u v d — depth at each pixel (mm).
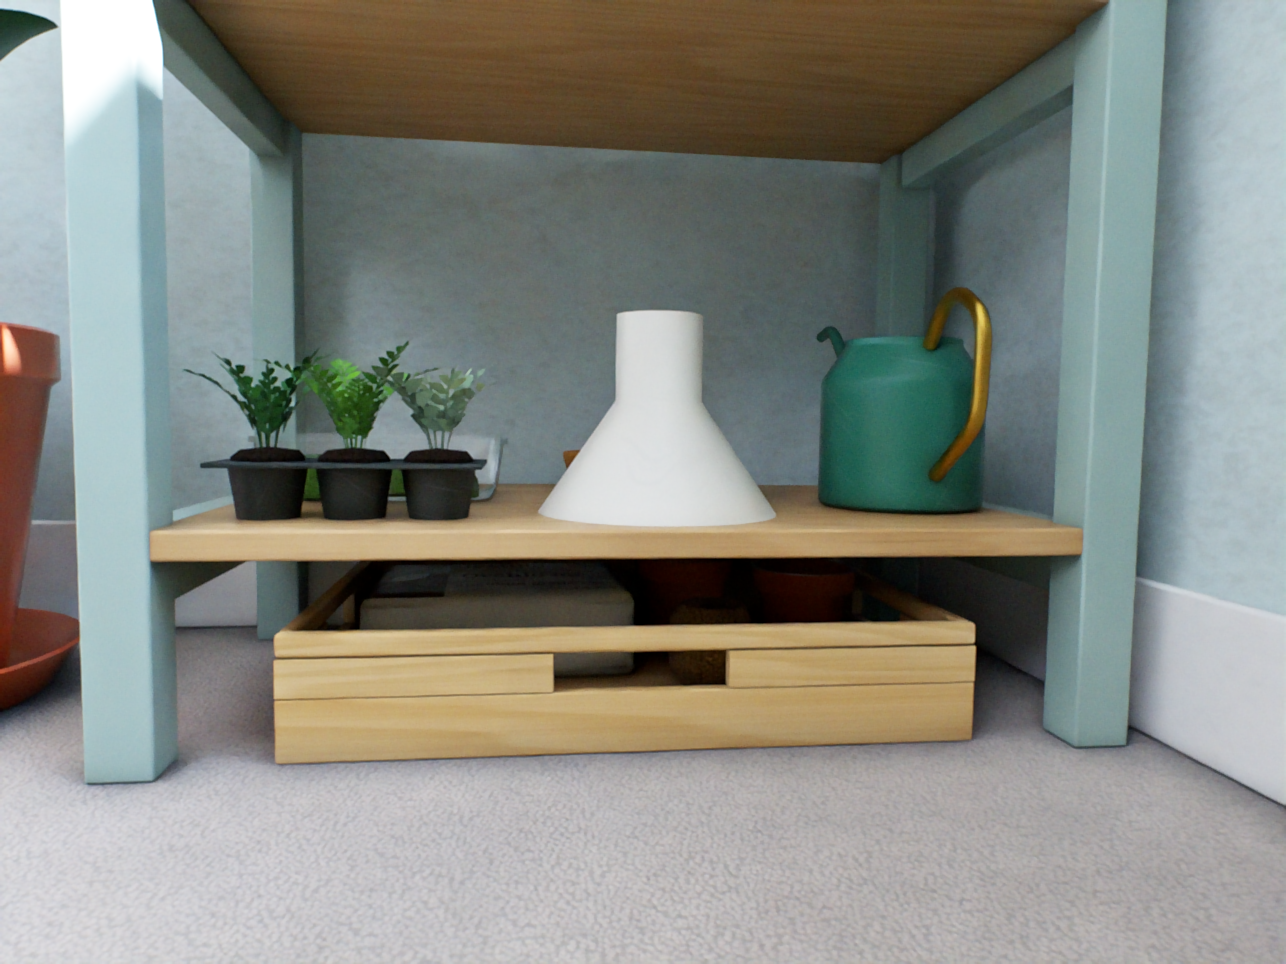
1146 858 391
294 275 723
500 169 790
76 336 434
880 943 324
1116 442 509
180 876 364
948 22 519
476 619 598
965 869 379
